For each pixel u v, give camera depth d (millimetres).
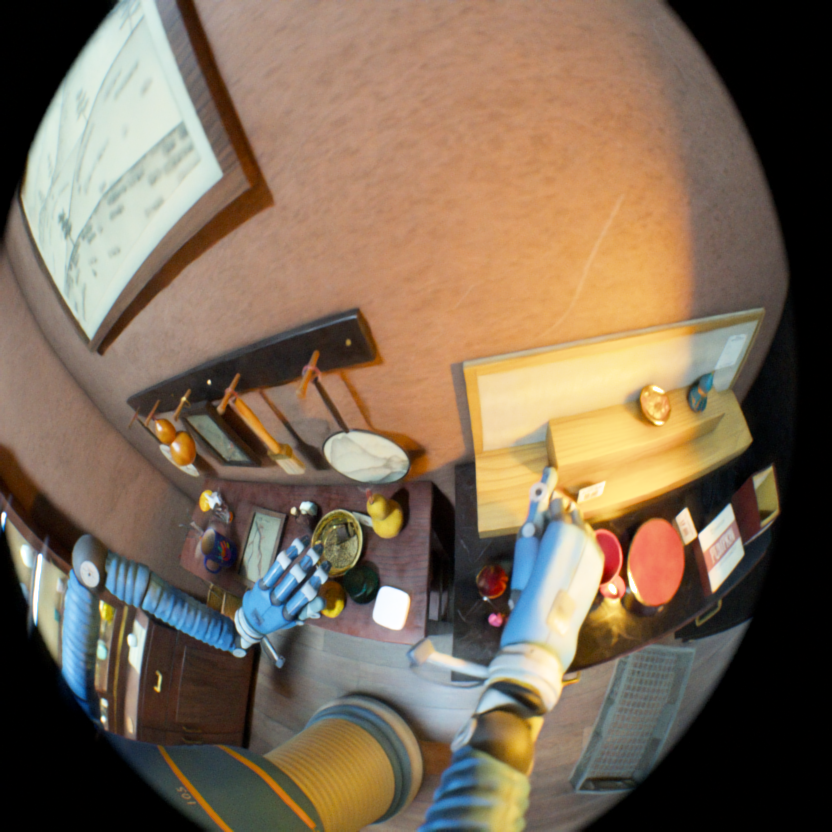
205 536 693
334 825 285
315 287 369
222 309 405
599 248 273
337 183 276
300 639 1202
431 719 822
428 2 146
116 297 383
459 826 64
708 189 158
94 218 261
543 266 308
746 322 228
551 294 331
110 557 310
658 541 315
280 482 847
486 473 541
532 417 486
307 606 499
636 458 406
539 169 235
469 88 197
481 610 430
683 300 275
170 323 434
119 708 329
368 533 660
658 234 233
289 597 611
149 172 236
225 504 802
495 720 156
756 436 287
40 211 198
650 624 264
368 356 419
